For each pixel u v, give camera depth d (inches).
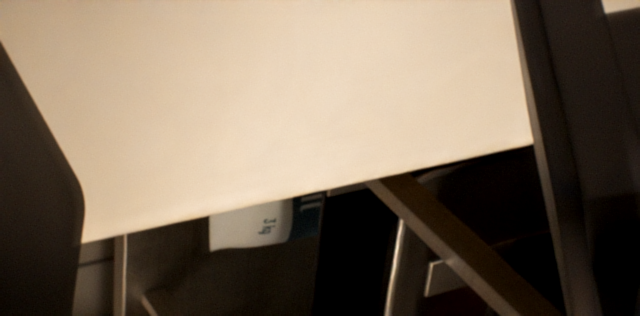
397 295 37.17
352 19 11.59
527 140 13.73
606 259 3.83
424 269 37.18
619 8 13.28
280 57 11.40
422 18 12.00
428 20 12.05
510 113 13.28
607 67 3.95
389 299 35.95
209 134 11.45
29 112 5.31
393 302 36.08
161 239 48.72
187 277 50.39
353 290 43.29
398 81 12.26
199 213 11.96
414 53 12.18
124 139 11.02
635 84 4.30
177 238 49.10
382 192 31.89
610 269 3.83
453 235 30.13
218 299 51.84
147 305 49.30
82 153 10.88
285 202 47.20
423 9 11.95
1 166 4.92
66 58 10.33
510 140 13.56
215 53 11.03
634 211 3.67
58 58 10.29
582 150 3.75
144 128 11.06
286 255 52.49
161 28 10.63
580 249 3.87
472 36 12.44
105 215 11.33
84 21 10.24
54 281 5.26
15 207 4.99
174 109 11.12
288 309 54.19
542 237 31.46
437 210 31.00
